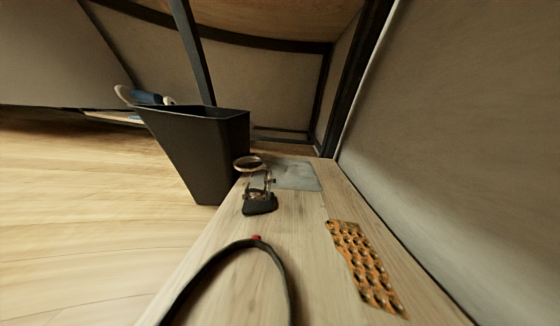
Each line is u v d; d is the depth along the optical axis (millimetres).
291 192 386
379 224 311
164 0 833
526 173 198
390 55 423
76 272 353
